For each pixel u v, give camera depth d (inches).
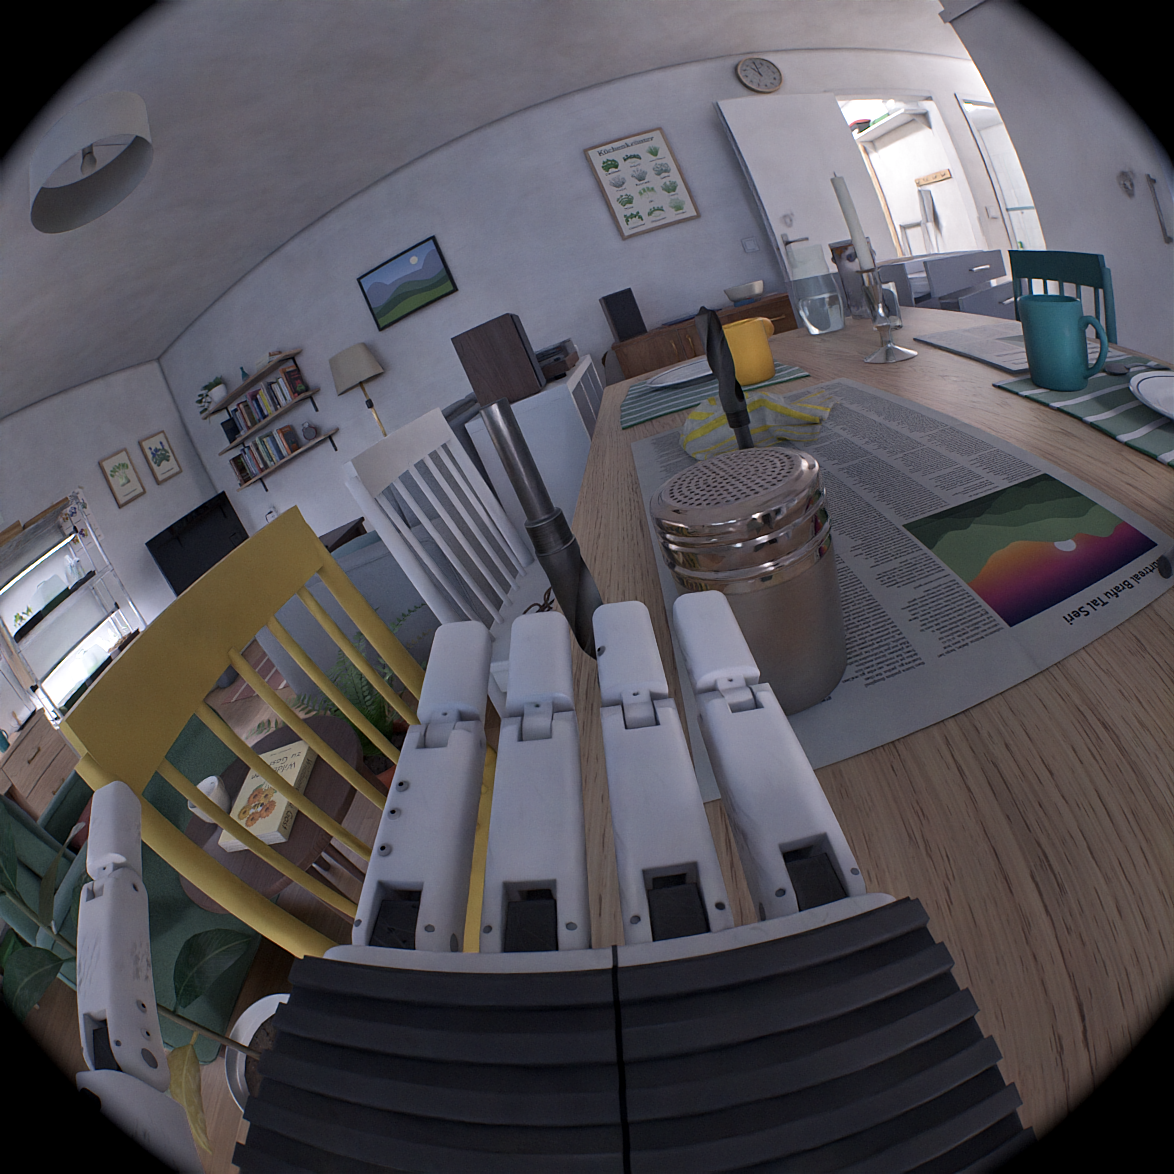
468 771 3.52
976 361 19.86
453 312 114.65
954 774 5.68
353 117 61.32
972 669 6.92
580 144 91.80
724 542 6.59
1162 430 8.49
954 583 8.75
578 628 9.74
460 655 4.57
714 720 3.64
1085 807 3.98
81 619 84.26
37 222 19.53
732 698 3.87
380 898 2.55
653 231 102.31
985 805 5.02
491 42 52.82
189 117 33.64
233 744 13.71
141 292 73.84
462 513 41.89
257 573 17.58
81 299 55.27
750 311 95.65
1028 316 13.05
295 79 40.60
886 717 7.07
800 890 2.31
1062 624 6.48
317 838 23.18
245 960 29.11
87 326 66.30
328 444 133.26
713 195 96.25
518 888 2.63
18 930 11.79
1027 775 4.96
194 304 102.39
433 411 41.57
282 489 140.86
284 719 16.46
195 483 133.13
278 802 25.40
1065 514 8.54
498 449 8.15
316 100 49.59
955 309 70.12
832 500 13.54
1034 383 14.72
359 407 127.69
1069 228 41.10
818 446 17.24
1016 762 5.22
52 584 76.68
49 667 71.37
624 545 16.16
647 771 3.25
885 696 7.42
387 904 2.51
